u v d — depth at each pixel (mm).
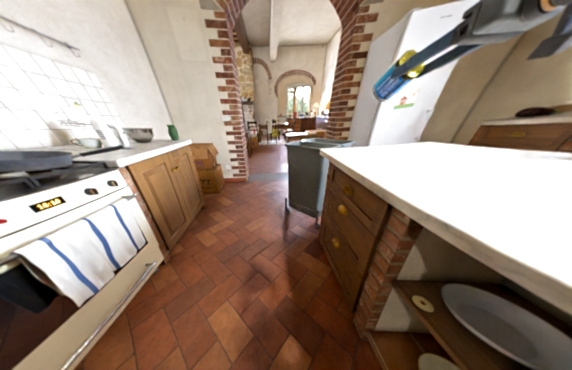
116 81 1810
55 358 801
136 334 1014
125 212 955
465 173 678
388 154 1015
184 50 2265
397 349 847
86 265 792
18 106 1194
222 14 2136
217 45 2245
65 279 734
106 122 1245
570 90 2143
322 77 9043
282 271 1325
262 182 3087
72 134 1395
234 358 890
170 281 1283
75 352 810
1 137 1123
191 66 2333
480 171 689
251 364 869
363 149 1179
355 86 2518
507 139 1980
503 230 381
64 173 901
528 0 349
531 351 549
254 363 872
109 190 959
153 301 1162
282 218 1995
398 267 675
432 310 612
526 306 659
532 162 746
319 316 1041
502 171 678
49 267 694
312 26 6861
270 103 9456
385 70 1988
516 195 513
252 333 974
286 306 1091
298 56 8607
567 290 284
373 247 736
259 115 9712
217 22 2162
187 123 2643
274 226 1854
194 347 937
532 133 1860
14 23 1242
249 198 2499
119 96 1814
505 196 509
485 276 704
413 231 587
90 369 924
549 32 2305
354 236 897
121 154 1141
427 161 845
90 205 867
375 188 626
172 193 1507
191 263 1422
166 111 2527
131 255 993
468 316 603
